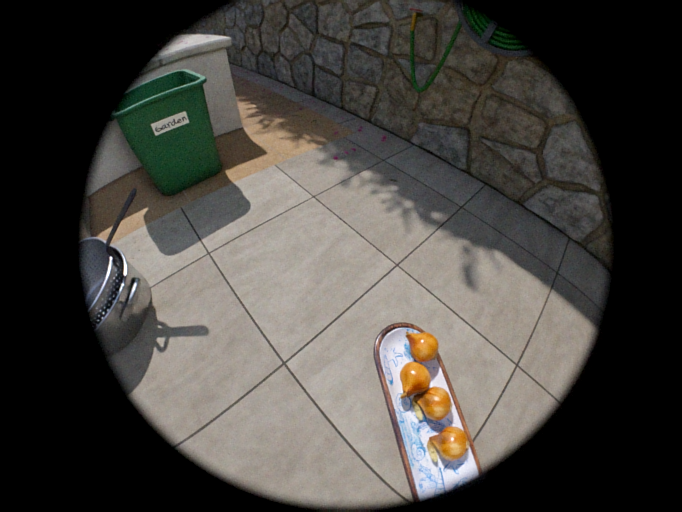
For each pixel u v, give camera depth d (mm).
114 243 752
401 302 691
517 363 587
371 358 588
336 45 1277
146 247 753
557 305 706
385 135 1348
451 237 869
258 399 510
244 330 610
